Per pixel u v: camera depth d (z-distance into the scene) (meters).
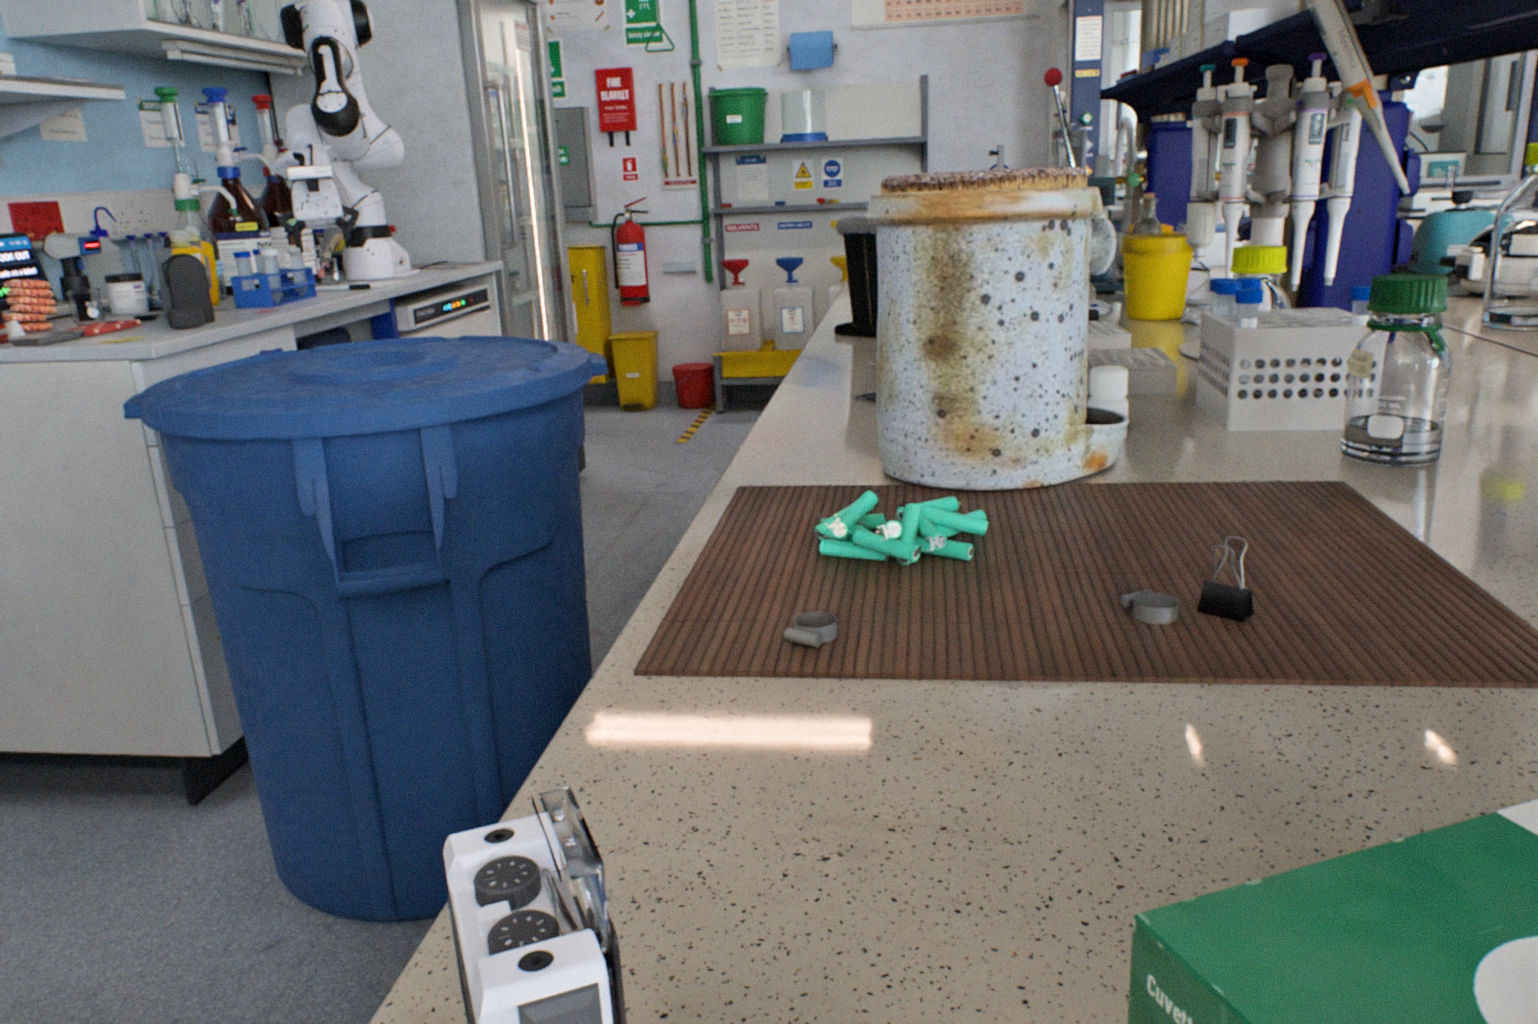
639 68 5.426
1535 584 0.638
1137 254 1.660
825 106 5.354
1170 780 0.457
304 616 1.659
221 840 2.092
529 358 1.885
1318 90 1.215
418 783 1.755
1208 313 1.088
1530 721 0.490
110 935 1.837
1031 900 0.387
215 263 2.549
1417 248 2.048
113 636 2.121
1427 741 0.477
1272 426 1.007
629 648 0.608
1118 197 4.511
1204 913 0.295
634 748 0.502
